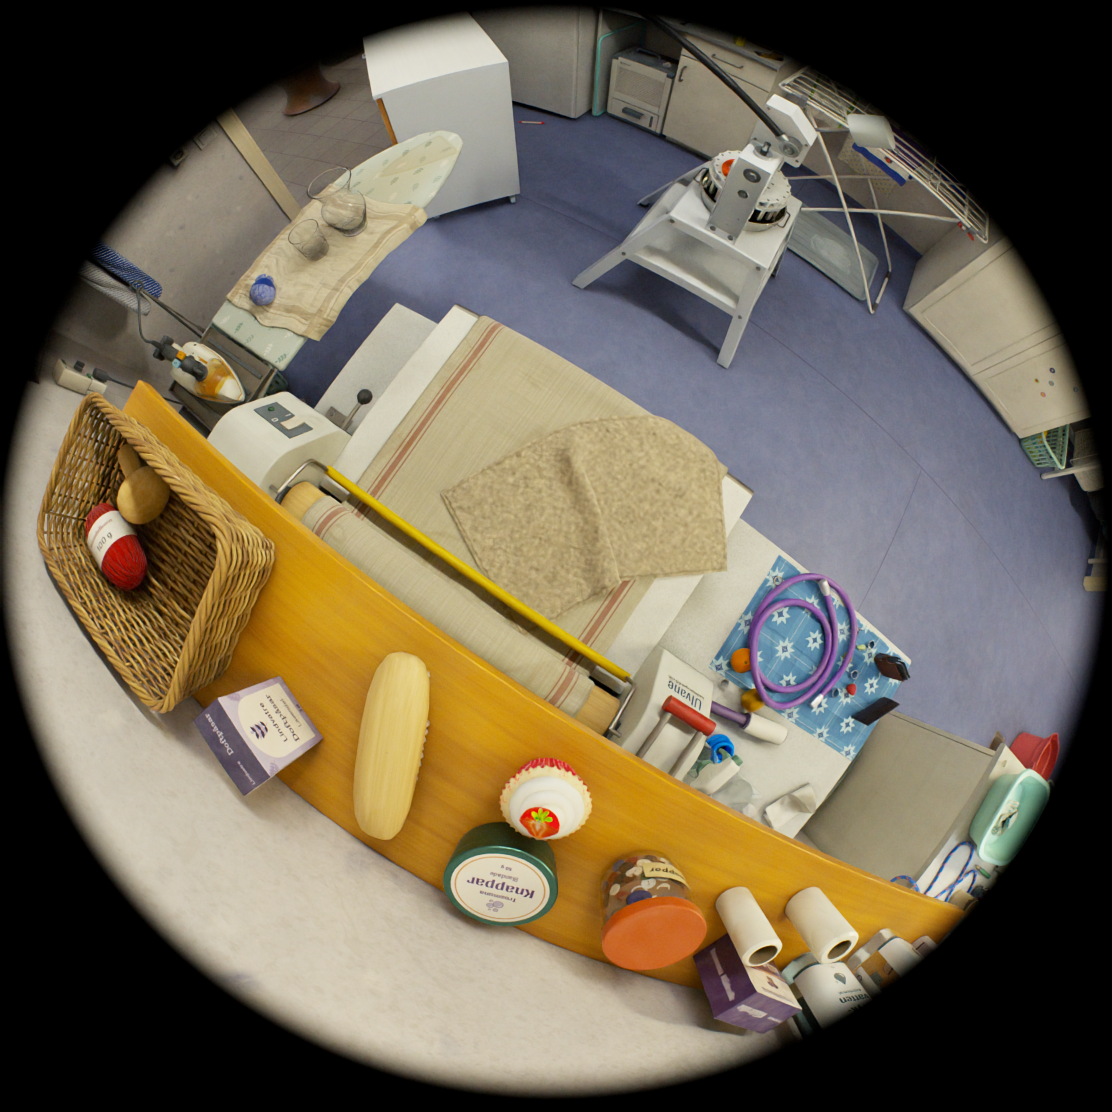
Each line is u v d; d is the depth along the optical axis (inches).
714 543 34.72
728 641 38.71
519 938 14.43
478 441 35.20
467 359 35.41
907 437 71.09
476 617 30.55
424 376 35.44
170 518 15.29
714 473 34.64
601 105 71.24
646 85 59.62
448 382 35.37
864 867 43.29
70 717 8.71
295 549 15.44
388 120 43.63
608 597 34.79
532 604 34.52
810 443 71.04
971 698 69.29
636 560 34.71
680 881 13.08
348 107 74.59
